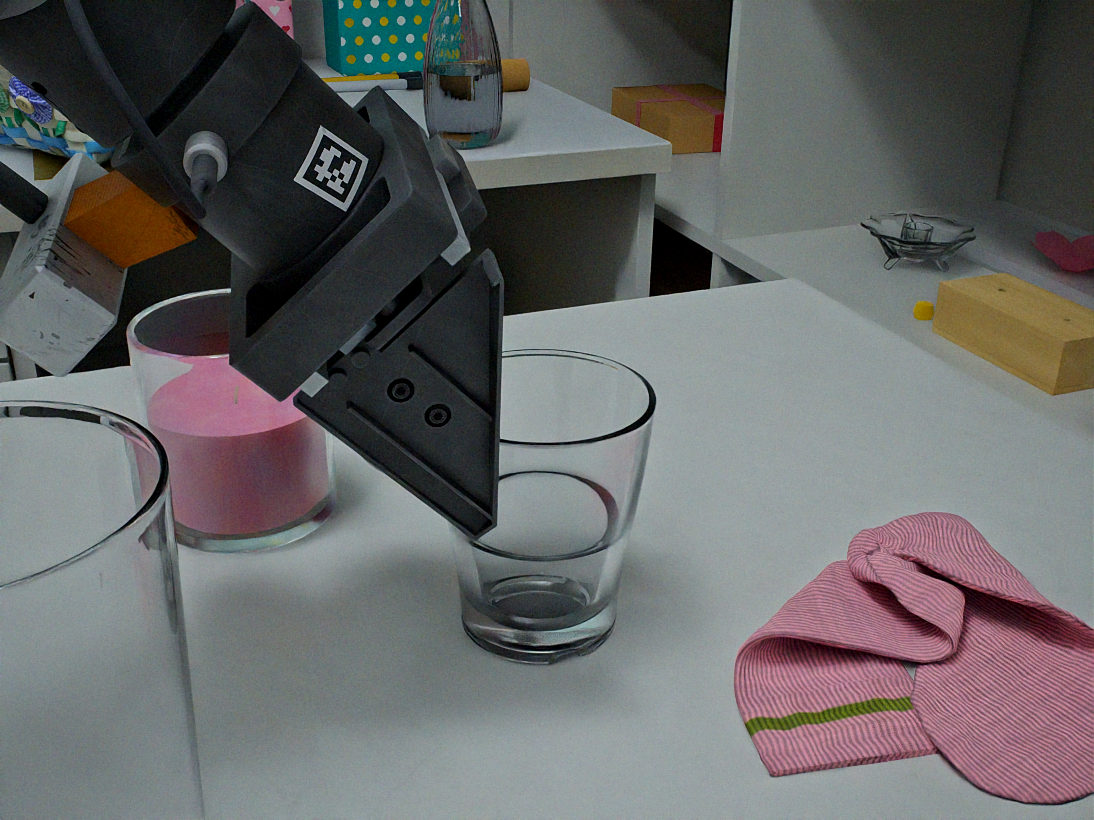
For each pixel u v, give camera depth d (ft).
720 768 1.247
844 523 1.703
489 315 1.139
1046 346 2.905
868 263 3.831
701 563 1.603
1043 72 4.191
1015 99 4.331
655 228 5.609
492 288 1.107
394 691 1.354
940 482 1.818
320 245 1.095
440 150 1.218
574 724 1.306
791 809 1.195
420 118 4.223
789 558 1.618
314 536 1.654
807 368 2.211
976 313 3.117
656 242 5.410
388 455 1.200
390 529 1.673
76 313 1.024
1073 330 2.914
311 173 1.067
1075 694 1.347
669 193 4.579
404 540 1.647
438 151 1.221
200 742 1.274
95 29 0.960
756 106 3.876
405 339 1.134
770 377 2.171
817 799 1.208
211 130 1.014
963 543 1.552
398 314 1.099
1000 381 2.990
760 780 1.232
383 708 1.327
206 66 1.034
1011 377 3.013
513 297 5.469
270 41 1.044
